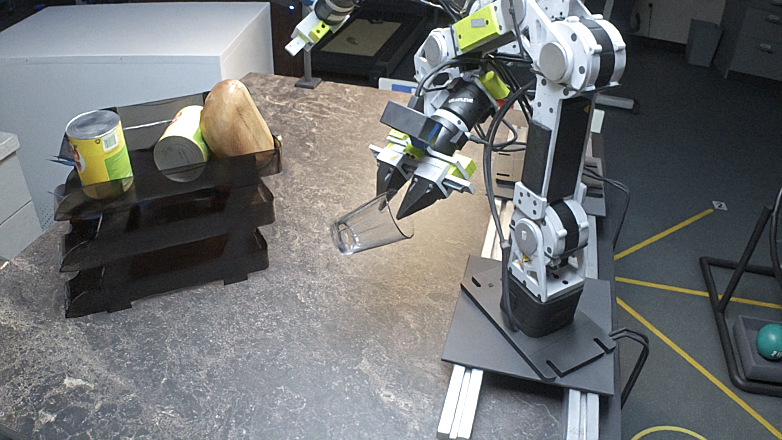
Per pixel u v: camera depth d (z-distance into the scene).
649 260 2.342
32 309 0.820
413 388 0.740
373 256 0.968
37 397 0.684
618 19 3.615
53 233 0.984
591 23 0.574
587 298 0.827
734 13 4.291
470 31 0.703
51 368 0.728
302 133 1.340
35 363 0.732
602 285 0.852
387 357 0.784
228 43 1.657
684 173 2.995
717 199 2.781
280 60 3.272
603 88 0.583
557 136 0.633
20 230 1.350
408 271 0.939
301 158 1.240
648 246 2.425
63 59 1.588
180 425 0.672
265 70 2.100
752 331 1.917
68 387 0.704
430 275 0.932
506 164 1.135
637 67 4.456
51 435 0.639
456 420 0.661
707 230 2.542
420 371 0.764
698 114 3.715
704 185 2.896
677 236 2.494
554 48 0.576
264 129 0.822
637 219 2.600
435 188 0.748
